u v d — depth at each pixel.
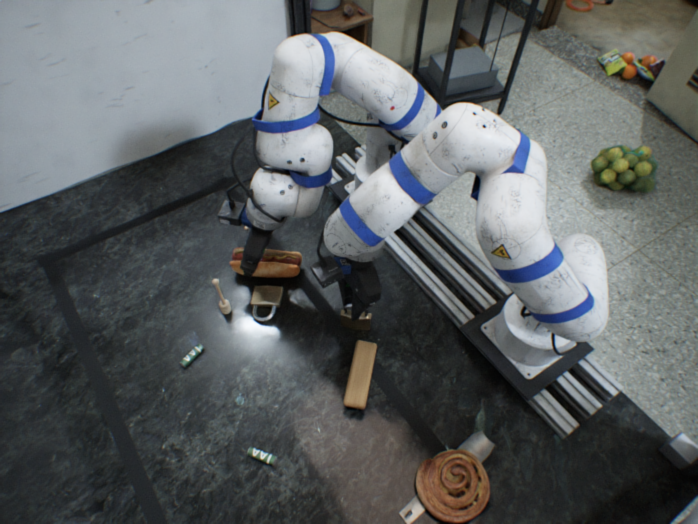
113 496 0.807
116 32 1.040
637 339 1.904
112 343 0.968
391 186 0.650
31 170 1.137
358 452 0.850
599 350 1.875
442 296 1.002
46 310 1.010
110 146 1.212
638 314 1.969
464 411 0.894
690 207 2.312
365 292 0.831
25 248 1.103
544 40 3.154
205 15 1.127
